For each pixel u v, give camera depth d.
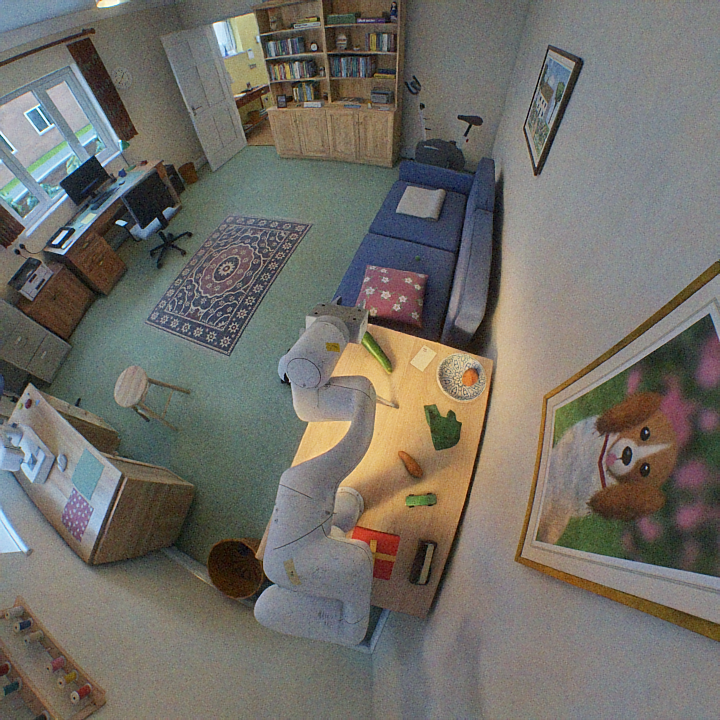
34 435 1.001
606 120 0.430
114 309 2.388
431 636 0.609
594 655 0.177
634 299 0.341
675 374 0.220
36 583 0.522
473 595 0.530
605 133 0.439
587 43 0.485
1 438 0.771
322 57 2.372
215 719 0.434
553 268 0.714
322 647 1.030
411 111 2.789
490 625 0.400
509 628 0.345
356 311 0.569
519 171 1.323
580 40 0.529
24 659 0.299
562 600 0.274
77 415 1.400
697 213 0.211
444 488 0.875
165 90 2.460
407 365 1.083
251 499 1.611
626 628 0.163
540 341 0.713
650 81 0.268
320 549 0.302
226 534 1.502
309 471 0.362
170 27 1.987
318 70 2.534
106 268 2.342
